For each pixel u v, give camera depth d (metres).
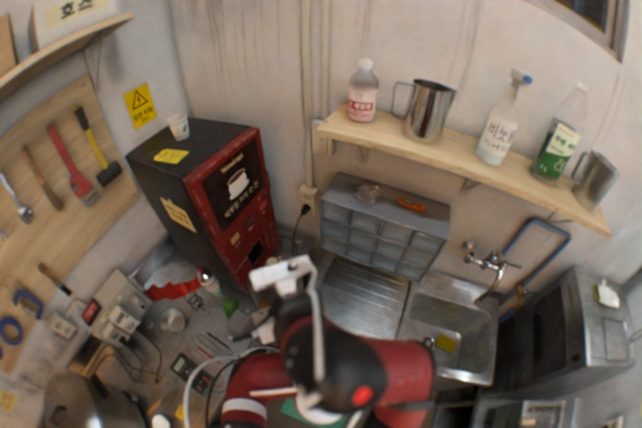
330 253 1.107
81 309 0.591
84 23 0.244
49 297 0.430
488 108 0.479
